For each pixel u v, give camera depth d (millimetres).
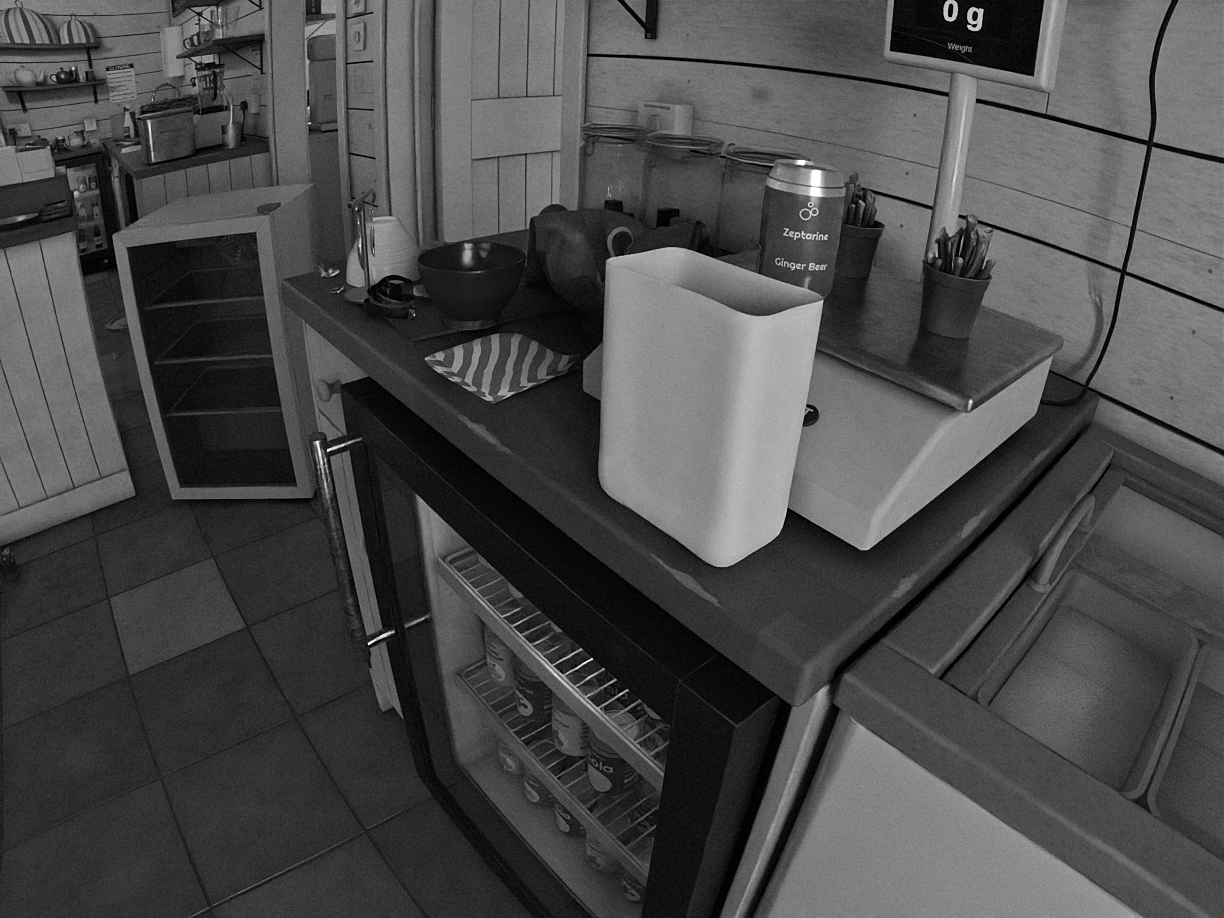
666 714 482
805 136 957
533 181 2258
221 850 1094
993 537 534
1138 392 712
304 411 1995
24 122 3877
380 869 1119
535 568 560
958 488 557
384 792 1264
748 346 384
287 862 1100
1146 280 670
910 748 387
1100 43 610
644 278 429
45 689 1334
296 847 1130
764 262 586
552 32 2046
